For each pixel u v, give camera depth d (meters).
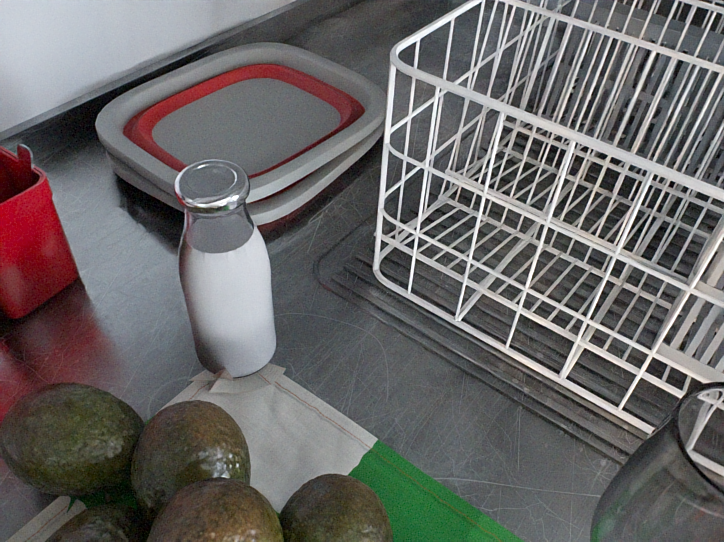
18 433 0.375
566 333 0.479
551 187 0.631
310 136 0.677
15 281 0.490
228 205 0.375
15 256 0.480
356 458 0.444
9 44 0.600
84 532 0.330
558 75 0.692
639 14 0.677
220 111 0.703
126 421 0.393
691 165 0.624
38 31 0.617
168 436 0.365
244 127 0.682
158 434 0.368
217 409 0.391
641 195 0.366
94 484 0.383
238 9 0.818
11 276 0.485
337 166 0.645
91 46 0.672
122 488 0.413
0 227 0.457
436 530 0.410
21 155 0.471
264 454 0.442
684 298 0.386
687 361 0.461
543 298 0.456
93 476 0.379
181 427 0.369
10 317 0.507
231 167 0.393
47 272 0.513
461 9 0.489
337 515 0.344
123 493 0.410
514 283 0.465
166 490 0.355
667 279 0.386
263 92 0.736
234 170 0.391
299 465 0.438
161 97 0.704
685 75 0.577
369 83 0.720
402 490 0.429
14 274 0.487
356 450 0.448
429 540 0.405
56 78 0.656
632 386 0.451
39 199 0.475
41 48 0.628
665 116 0.621
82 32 0.656
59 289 0.532
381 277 0.559
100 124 0.633
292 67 0.773
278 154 0.650
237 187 0.380
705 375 0.457
